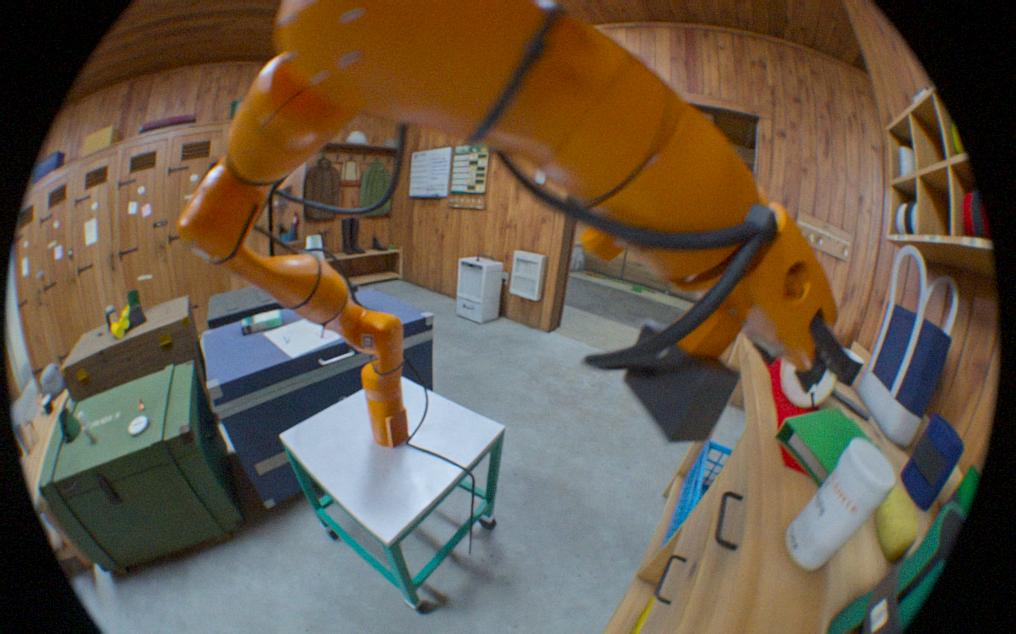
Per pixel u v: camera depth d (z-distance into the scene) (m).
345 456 0.640
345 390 1.030
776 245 0.089
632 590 0.652
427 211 3.510
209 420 0.807
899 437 0.189
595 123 0.081
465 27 0.058
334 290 0.416
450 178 3.140
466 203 3.042
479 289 2.798
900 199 0.222
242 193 0.219
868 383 0.336
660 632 0.266
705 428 0.139
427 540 0.936
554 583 0.815
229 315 1.123
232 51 1.228
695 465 1.001
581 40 0.065
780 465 0.232
